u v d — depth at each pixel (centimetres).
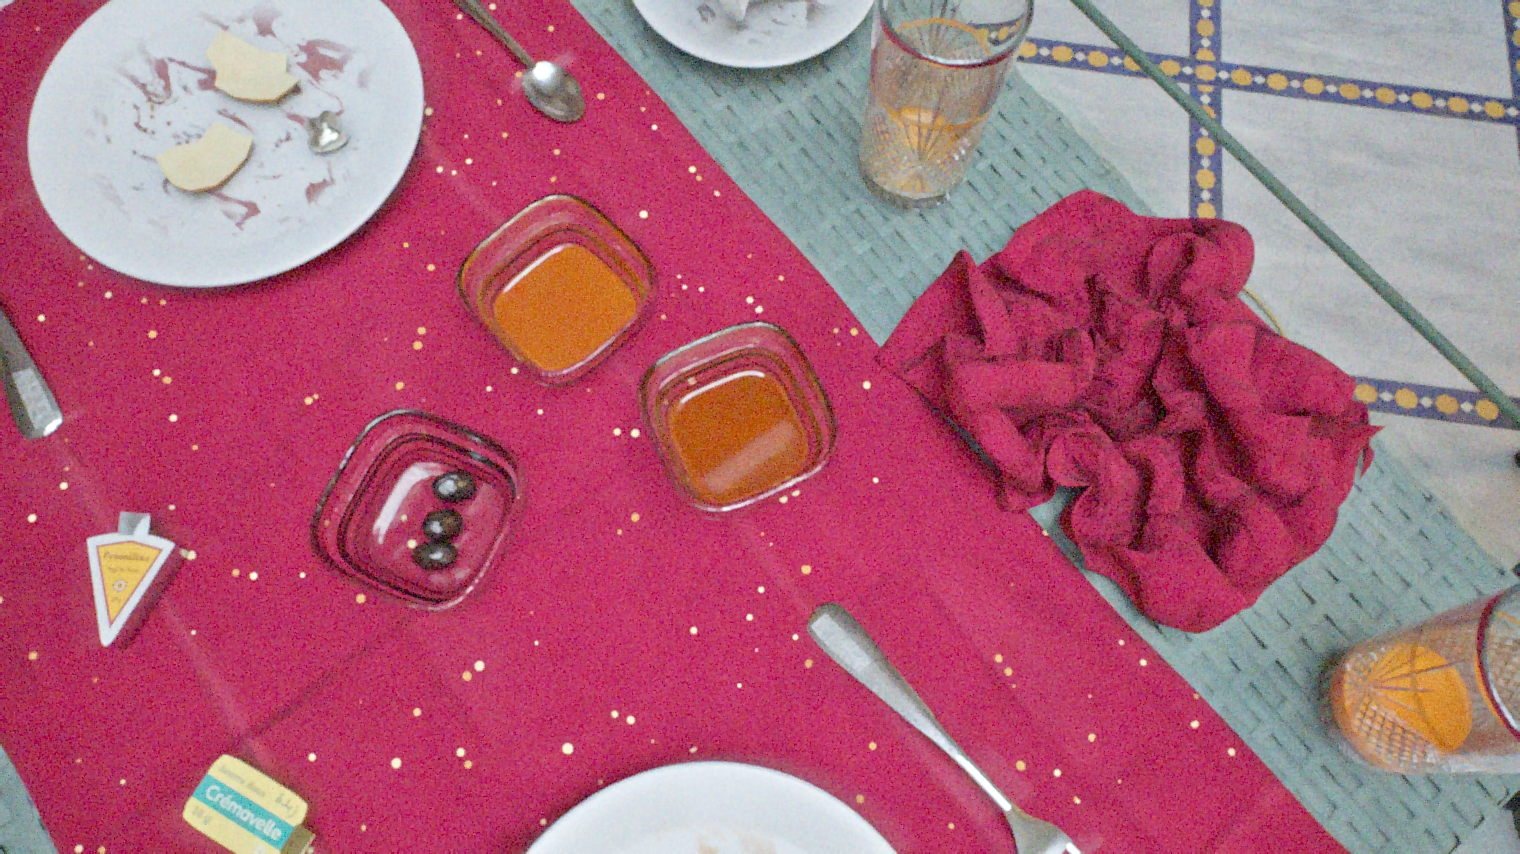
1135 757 50.0
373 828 48.2
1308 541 51.8
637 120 61.0
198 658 50.5
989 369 50.7
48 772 48.7
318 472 53.7
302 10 61.5
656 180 59.7
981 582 52.6
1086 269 57.7
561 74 61.4
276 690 50.1
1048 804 49.3
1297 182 149.3
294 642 50.9
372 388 55.2
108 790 48.5
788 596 52.2
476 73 61.8
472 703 50.2
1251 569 50.4
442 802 48.7
